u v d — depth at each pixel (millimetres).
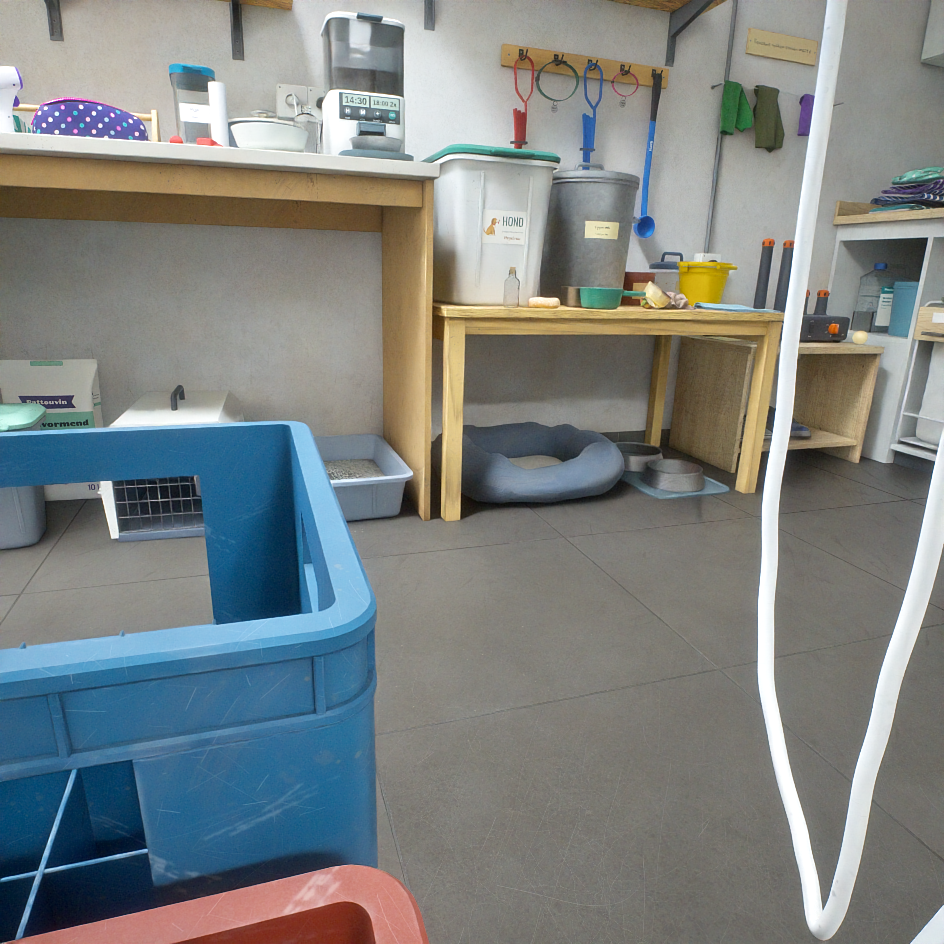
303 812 212
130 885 289
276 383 2065
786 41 2262
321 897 175
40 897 269
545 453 2201
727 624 1255
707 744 925
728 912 674
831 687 1064
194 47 1742
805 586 1422
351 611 207
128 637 188
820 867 729
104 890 286
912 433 2439
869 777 200
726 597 1363
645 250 2333
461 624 1229
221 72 1778
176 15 1709
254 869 212
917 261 2717
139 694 185
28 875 273
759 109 2248
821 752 913
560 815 795
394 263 1874
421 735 928
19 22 1610
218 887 210
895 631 190
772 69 2286
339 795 215
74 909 284
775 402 2719
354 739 214
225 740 194
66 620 1197
